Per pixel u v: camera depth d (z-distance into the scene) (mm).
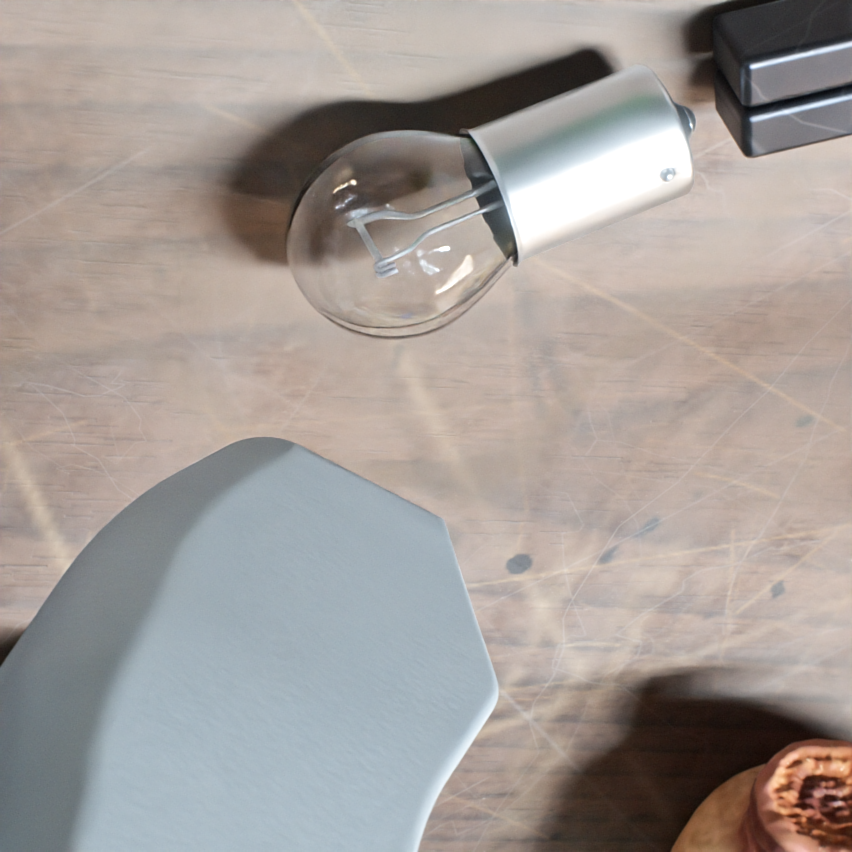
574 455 310
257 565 127
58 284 274
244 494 135
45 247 271
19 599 304
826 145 287
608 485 315
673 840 367
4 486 292
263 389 291
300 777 108
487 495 311
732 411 312
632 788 356
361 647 124
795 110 267
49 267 273
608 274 292
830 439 319
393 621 131
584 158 259
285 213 275
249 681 113
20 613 305
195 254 276
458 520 313
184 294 279
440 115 272
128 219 271
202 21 257
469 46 267
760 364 308
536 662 334
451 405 300
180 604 116
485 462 307
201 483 134
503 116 265
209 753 105
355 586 132
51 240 270
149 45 257
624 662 338
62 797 97
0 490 292
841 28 264
